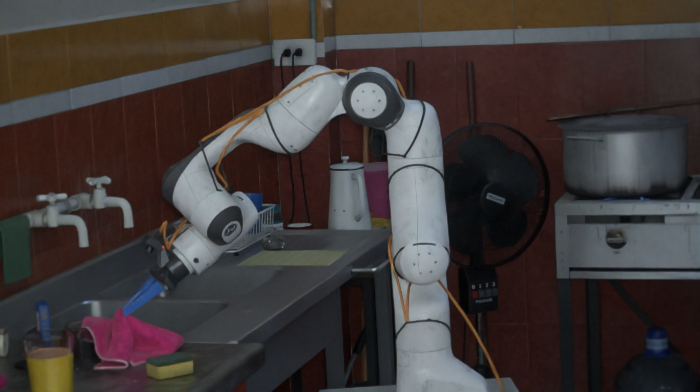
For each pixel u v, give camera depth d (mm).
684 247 4865
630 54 5420
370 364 4922
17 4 3931
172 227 4736
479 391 3434
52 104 4081
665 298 5508
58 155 4109
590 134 4960
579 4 5440
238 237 3509
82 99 4239
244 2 5367
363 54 5662
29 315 3916
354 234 4797
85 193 4158
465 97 5589
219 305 3976
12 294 3870
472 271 5224
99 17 4352
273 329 3765
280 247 4601
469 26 5549
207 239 3475
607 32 5429
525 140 5161
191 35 4937
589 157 4973
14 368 3430
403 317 3418
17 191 3908
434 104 5621
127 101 4500
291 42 5552
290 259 4467
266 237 4621
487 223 5149
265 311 3839
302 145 3392
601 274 4941
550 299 5613
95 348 3396
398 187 3377
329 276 4176
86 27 4264
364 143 5664
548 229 5580
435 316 3409
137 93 4568
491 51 5541
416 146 3354
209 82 5073
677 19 5362
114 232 4415
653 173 4941
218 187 3436
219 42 5154
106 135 4373
